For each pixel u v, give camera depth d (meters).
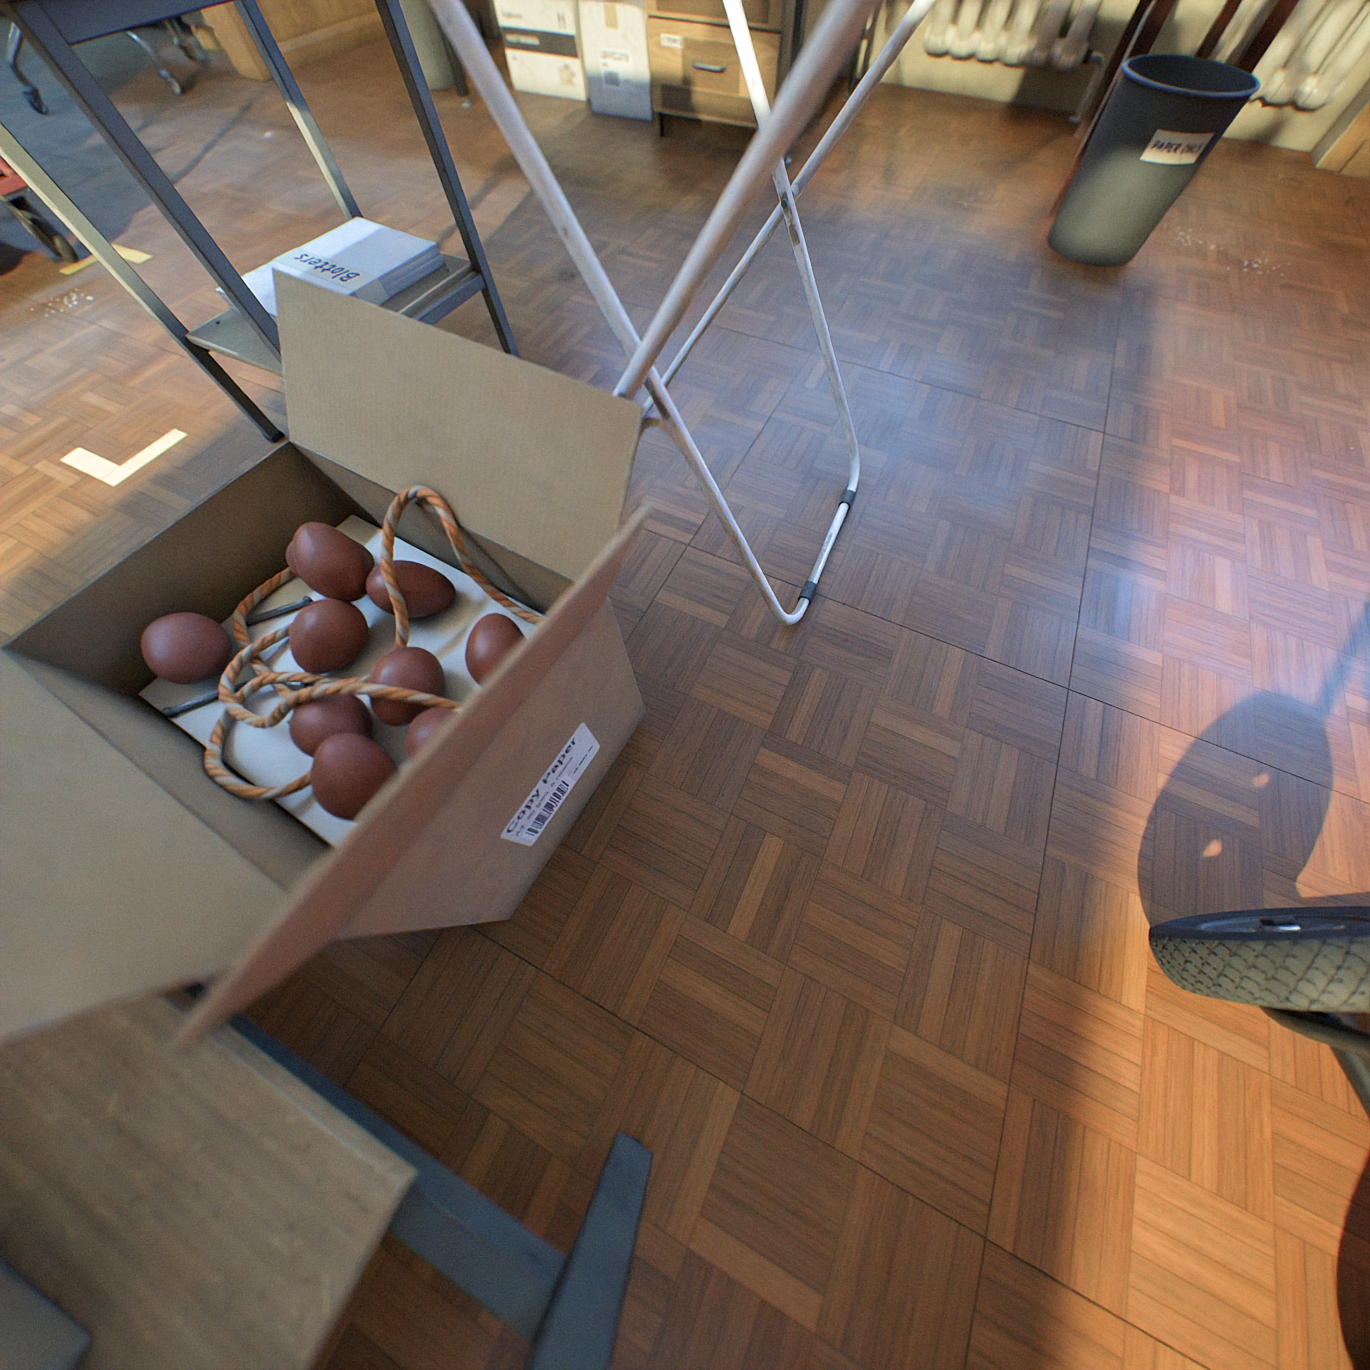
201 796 0.334
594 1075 0.458
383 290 0.739
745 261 0.652
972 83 1.709
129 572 0.408
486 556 0.445
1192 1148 0.433
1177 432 0.884
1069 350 1.001
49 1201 0.259
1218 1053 0.465
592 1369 0.222
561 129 1.573
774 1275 0.397
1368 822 0.564
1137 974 0.495
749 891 0.531
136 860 0.247
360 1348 0.377
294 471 0.484
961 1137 0.437
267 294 0.703
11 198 1.044
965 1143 0.435
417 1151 0.303
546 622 0.217
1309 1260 0.399
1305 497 0.809
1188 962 0.413
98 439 0.874
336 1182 0.264
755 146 0.231
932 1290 0.393
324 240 0.780
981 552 0.752
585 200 1.325
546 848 0.521
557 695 0.382
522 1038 0.471
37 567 0.738
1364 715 0.627
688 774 0.591
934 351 0.998
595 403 0.329
